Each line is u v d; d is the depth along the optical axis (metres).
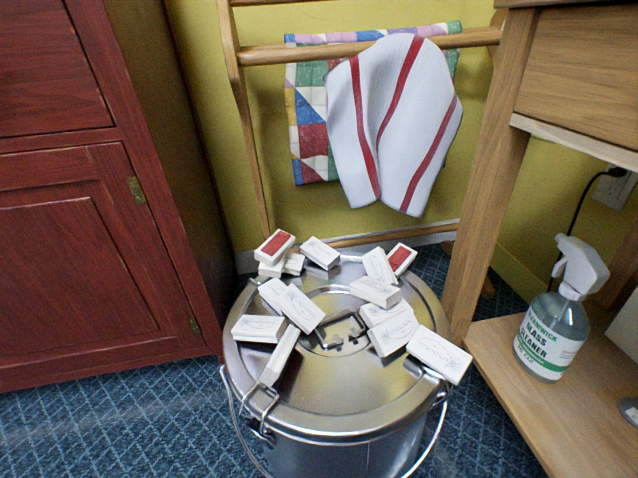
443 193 1.173
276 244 0.588
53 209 0.529
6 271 0.576
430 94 0.623
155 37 0.611
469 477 0.635
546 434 0.497
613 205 0.703
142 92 0.480
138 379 0.861
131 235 0.577
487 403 0.752
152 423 0.762
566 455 0.472
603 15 0.272
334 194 1.095
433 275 1.133
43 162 0.485
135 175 0.521
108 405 0.806
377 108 0.676
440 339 0.437
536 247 0.942
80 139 0.478
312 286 0.594
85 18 0.401
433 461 0.661
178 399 0.807
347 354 0.480
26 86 0.429
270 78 0.862
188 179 0.694
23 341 0.671
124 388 0.842
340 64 0.609
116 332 0.703
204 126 0.900
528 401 0.540
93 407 0.804
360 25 0.830
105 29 0.411
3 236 0.540
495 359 0.609
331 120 0.659
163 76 0.625
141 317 0.692
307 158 0.875
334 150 0.706
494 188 0.452
